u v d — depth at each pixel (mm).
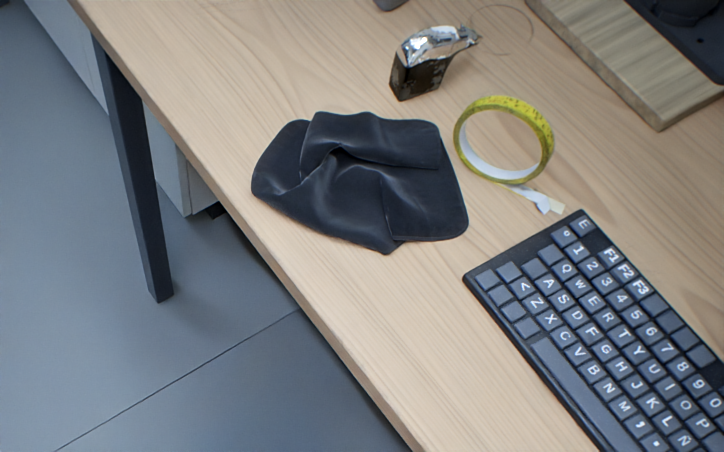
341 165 772
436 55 758
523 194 755
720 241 730
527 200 753
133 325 1547
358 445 1442
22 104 1758
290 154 779
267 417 1467
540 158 770
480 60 817
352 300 719
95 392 1496
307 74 817
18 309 1567
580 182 758
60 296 1576
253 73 820
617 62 787
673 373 663
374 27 837
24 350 1533
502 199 754
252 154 782
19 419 1480
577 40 804
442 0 848
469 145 756
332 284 726
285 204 736
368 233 731
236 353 1518
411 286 722
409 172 767
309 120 796
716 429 647
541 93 799
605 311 685
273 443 1448
